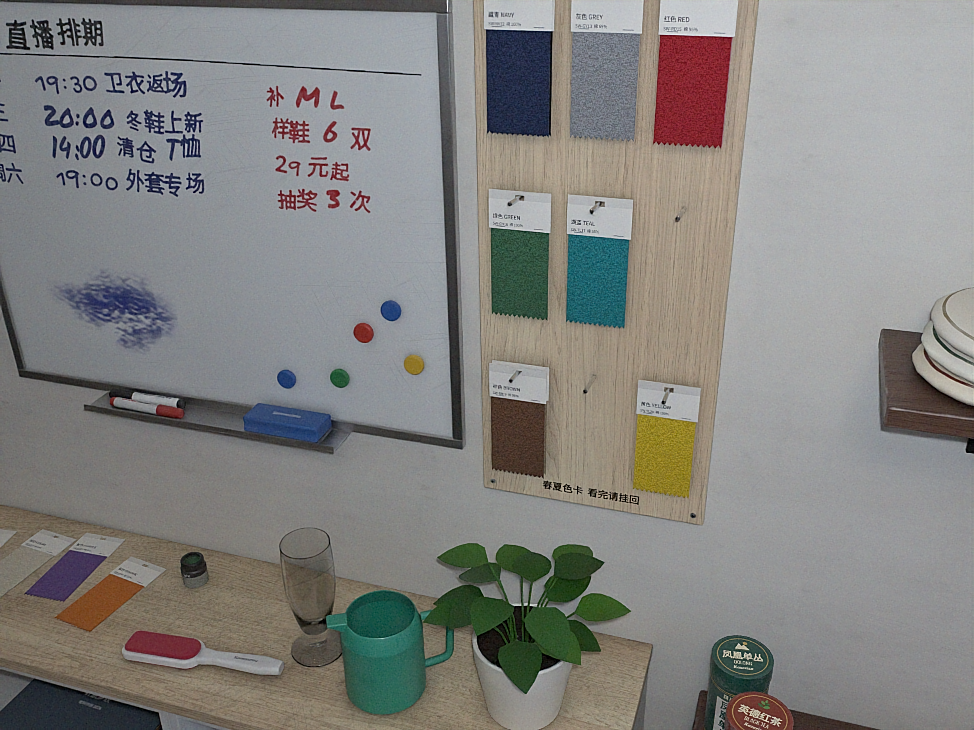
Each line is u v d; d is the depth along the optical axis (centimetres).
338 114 124.1
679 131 108.7
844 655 137.4
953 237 108.0
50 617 154.7
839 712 142.1
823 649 138.1
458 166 123.3
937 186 106.2
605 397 129.5
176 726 141.7
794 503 129.2
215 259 140.6
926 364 102.3
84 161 140.3
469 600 124.7
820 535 130.1
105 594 159.2
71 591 160.1
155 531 173.0
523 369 129.0
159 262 144.1
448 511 149.1
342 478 153.1
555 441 135.2
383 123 122.7
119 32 129.1
